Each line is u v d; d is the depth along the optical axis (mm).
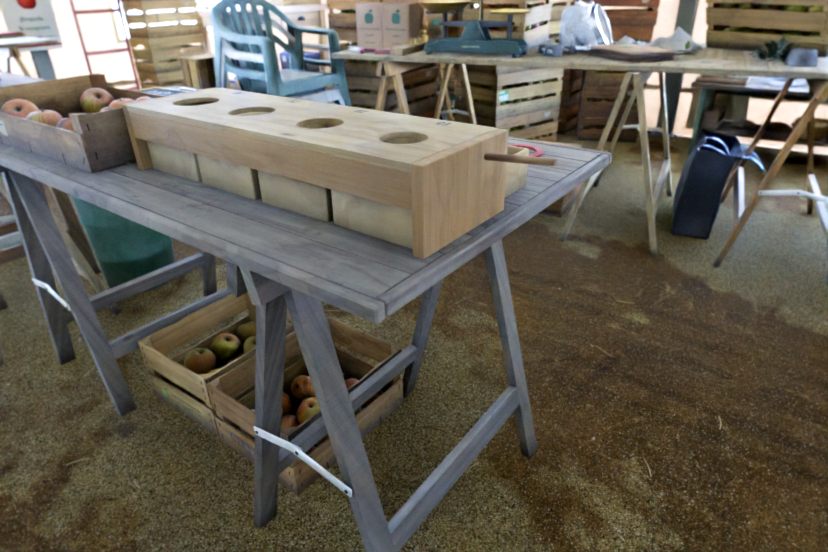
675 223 2508
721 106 3668
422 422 1500
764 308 1967
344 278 640
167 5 4482
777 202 2858
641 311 1967
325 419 863
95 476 1360
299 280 646
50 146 1083
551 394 1589
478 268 2285
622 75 3746
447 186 674
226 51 2955
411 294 627
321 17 5466
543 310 1988
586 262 2311
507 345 1280
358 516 923
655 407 1532
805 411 1505
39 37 4136
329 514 1248
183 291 2169
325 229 766
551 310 1986
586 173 978
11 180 1378
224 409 1362
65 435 1487
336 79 3153
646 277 2186
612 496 1274
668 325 1886
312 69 5611
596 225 2648
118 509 1273
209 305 1701
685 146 3810
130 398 1560
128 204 871
